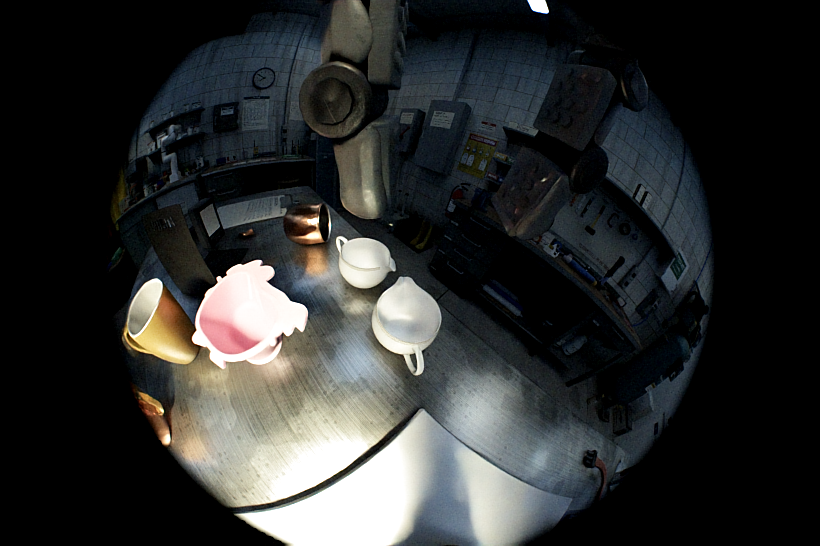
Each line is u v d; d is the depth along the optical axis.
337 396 0.138
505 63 0.728
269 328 0.159
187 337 0.068
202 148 0.600
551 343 0.980
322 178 1.817
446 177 1.822
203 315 0.091
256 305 0.171
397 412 0.141
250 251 0.251
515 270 1.626
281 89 0.888
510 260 1.636
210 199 0.183
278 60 0.559
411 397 0.159
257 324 0.155
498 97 1.009
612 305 0.651
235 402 0.077
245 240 0.268
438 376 0.188
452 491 0.060
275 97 0.914
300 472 0.054
